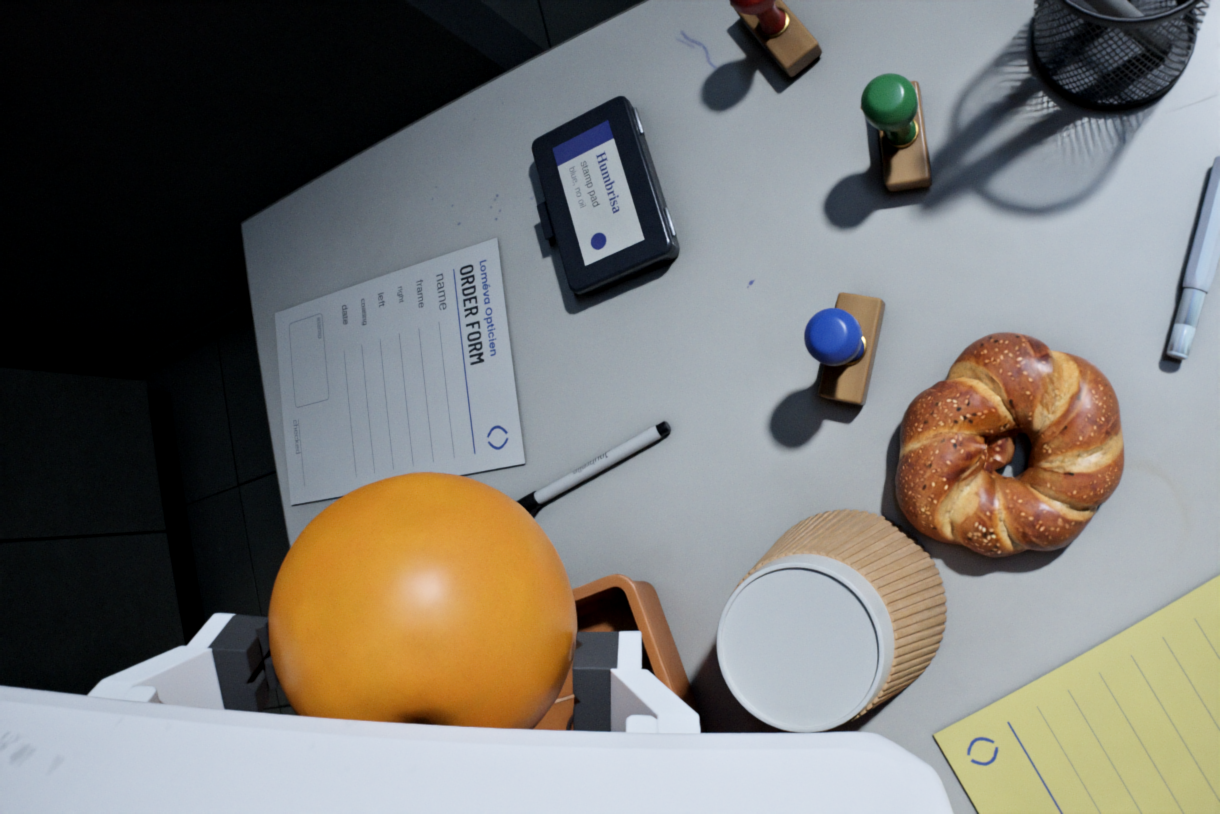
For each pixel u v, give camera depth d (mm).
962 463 398
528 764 135
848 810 125
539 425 540
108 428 1614
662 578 498
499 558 177
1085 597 398
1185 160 388
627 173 503
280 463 639
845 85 468
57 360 1673
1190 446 381
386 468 590
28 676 1325
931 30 448
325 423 618
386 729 143
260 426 1703
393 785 129
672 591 495
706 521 489
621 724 175
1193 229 386
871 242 457
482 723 172
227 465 1742
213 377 1778
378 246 609
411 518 177
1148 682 380
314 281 635
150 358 1786
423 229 592
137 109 978
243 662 180
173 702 171
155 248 1335
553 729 520
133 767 129
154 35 863
